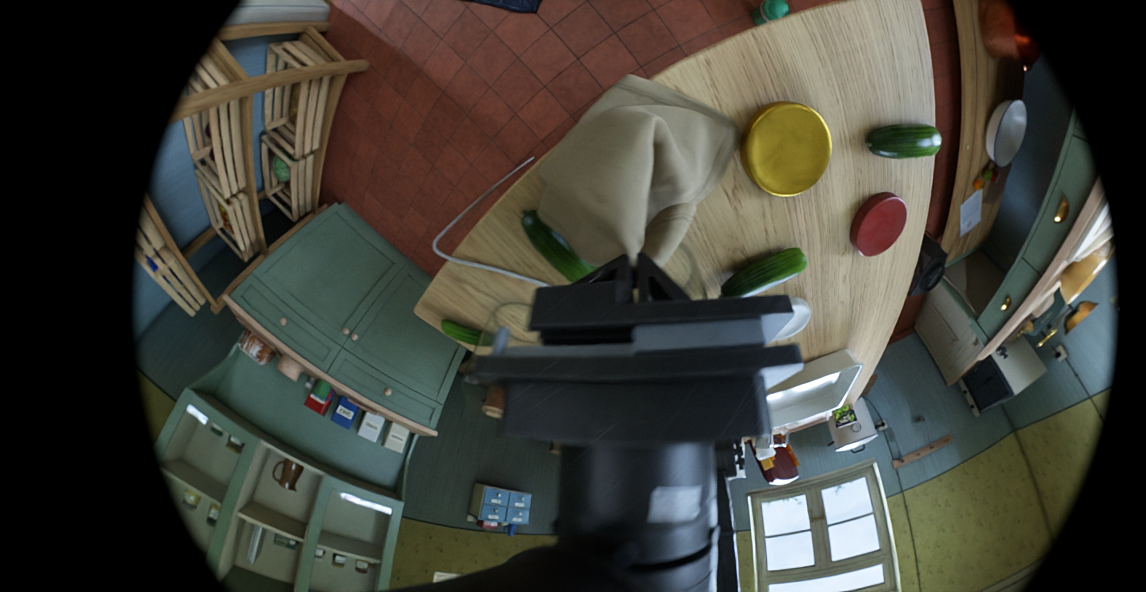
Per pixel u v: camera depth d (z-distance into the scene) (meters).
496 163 0.838
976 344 0.684
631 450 0.061
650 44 0.531
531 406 0.067
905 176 0.145
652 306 0.075
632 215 0.116
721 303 0.072
